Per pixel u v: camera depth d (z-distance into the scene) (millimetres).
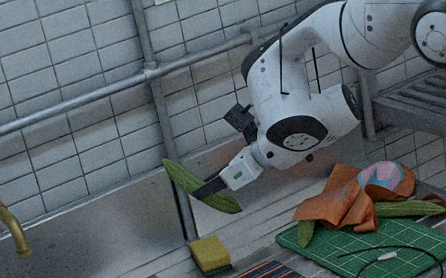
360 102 2374
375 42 1330
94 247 2045
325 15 1412
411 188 2120
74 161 1992
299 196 2285
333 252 2012
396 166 2203
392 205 2079
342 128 1581
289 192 2297
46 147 1950
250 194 2235
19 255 1738
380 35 1319
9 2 1832
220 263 2025
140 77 1980
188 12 2047
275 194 2275
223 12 2094
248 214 2248
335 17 1380
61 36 1906
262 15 2151
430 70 2475
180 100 2093
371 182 2199
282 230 2156
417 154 2527
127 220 2072
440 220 2058
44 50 1895
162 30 2025
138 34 1997
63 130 1961
